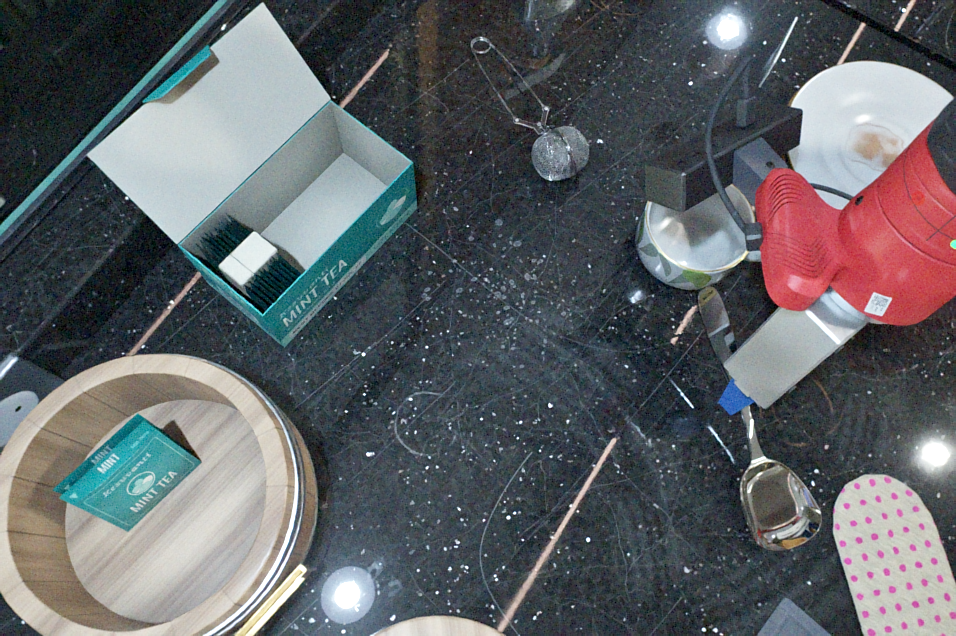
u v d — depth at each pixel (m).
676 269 0.608
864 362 0.640
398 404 0.611
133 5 0.648
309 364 0.618
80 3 0.646
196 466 0.556
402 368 0.621
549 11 0.739
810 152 0.678
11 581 0.458
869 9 0.757
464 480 0.595
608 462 0.604
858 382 0.634
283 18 0.651
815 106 0.692
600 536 0.586
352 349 0.624
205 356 0.617
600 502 0.594
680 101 0.713
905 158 0.395
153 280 0.635
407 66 0.712
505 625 0.563
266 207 0.631
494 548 0.580
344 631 0.557
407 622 0.547
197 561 0.537
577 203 0.675
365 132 0.609
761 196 0.454
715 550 0.587
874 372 0.638
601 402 0.619
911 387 0.635
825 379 0.634
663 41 0.734
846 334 0.442
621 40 0.732
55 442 0.511
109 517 0.519
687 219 0.662
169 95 0.530
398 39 0.721
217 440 0.564
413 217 0.664
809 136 0.683
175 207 0.554
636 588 0.575
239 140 0.570
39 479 0.507
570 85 0.713
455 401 0.614
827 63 0.734
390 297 0.639
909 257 0.400
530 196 0.675
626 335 0.638
